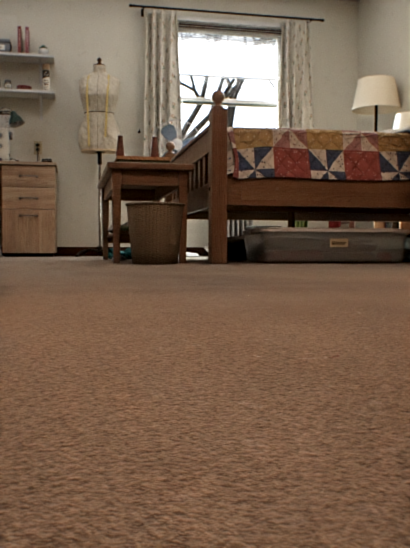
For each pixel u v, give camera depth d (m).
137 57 5.969
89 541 0.149
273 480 0.189
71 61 5.854
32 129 5.808
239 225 6.079
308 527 0.157
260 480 0.188
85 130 5.547
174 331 0.529
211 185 2.894
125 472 0.195
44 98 5.805
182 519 0.161
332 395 0.298
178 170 3.081
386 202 3.082
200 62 6.030
